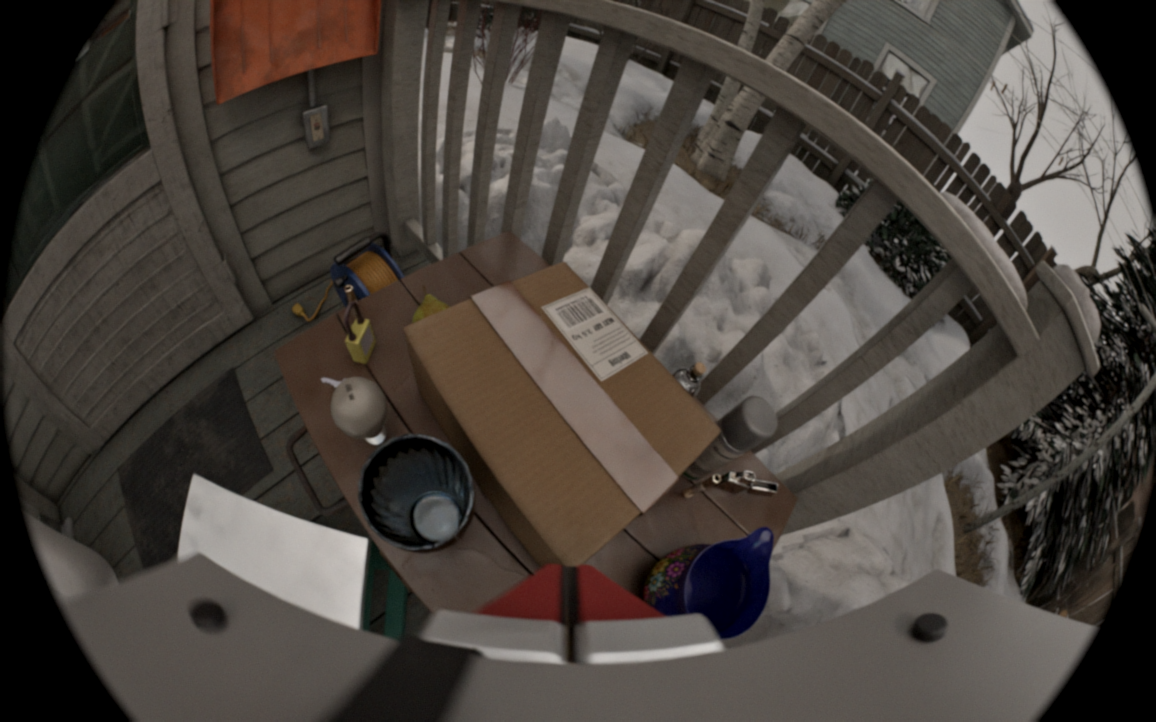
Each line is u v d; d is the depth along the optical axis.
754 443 0.339
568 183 0.542
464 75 0.576
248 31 0.301
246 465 0.652
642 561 0.369
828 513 0.457
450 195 0.814
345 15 0.457
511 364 0.324
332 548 0.312
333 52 0.502
